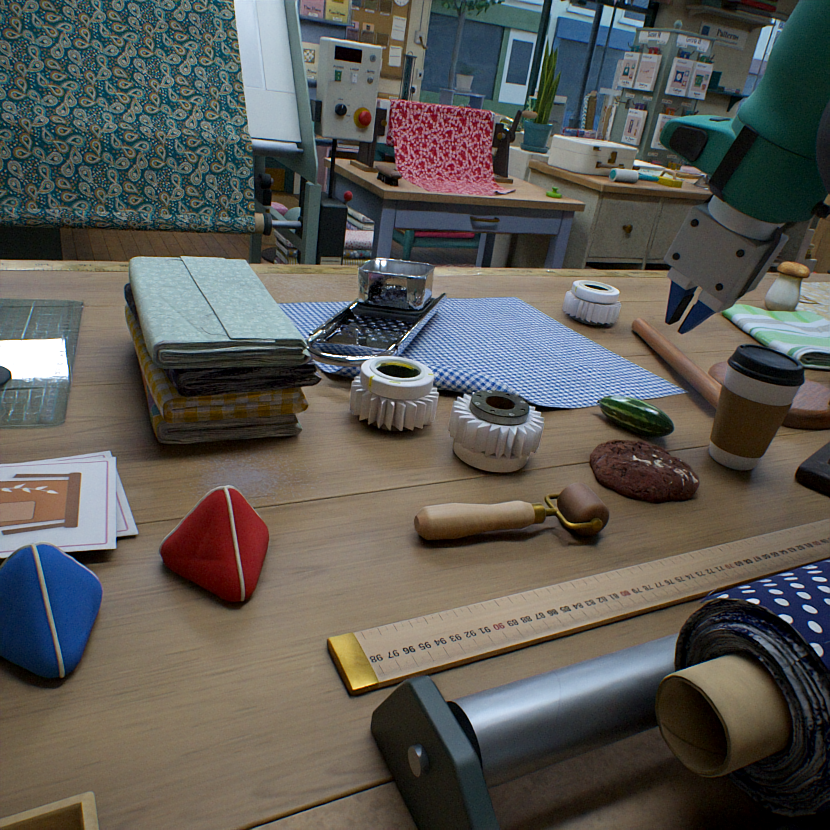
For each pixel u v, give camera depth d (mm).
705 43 3639
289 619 414
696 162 555
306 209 2210
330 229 2250
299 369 575
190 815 303
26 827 270
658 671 341
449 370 724
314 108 2143
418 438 636
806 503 632
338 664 384
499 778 297
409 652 396
